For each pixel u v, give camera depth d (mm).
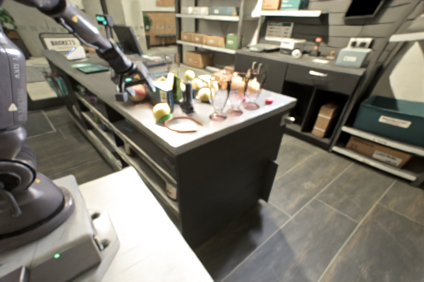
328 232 1422
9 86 303
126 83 653
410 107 1900
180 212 965
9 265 367
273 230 1427
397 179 1884
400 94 1942
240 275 1187
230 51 2649
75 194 486
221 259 1259
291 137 2463
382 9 1846
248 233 1406
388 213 1575
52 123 2686
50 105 3090
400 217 1556
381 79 1989
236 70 2658
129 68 612
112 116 1344
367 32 1933
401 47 1841
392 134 1788
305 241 1364
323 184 1808
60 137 2403
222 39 2792
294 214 1541
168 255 535
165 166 990
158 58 1808
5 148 322
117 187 733
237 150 1015
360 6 1885
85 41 448
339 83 1864
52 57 1921
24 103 330
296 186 1783
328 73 1899
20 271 359
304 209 1580
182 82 1230
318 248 1327
